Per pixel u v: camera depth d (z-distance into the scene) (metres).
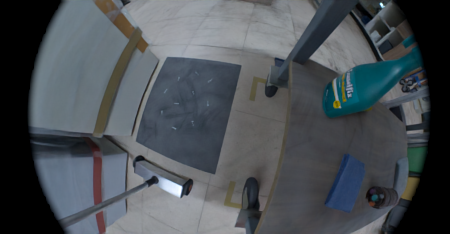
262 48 0.599
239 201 0.424
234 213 0.409
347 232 0.112
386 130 0.175
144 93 0.558
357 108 0.115
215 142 0.485
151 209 0.406
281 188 0.174
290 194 0.169
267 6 0.734
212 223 0.396
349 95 0.125
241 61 0.578
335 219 0.137
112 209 0.278
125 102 0.414
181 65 0.581
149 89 0.562
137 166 0.388
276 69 0.345
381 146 0.165
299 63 0.231
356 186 0.145
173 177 0.416
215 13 0.706
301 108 0.207
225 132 0.497
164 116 0.518
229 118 0.510
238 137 0.491
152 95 0.547
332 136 0.190
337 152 0.181
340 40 0.653
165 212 0.406
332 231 0.126
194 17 0.705
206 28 0.657
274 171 0.451
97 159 0.259
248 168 0.459
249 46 0.603
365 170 0.158
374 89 0.078
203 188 0.442
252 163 0.464
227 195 0.432
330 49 0.614
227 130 0.499
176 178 0.418
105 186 0.278
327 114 0.191
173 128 0.502
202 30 0.653
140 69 0.461
